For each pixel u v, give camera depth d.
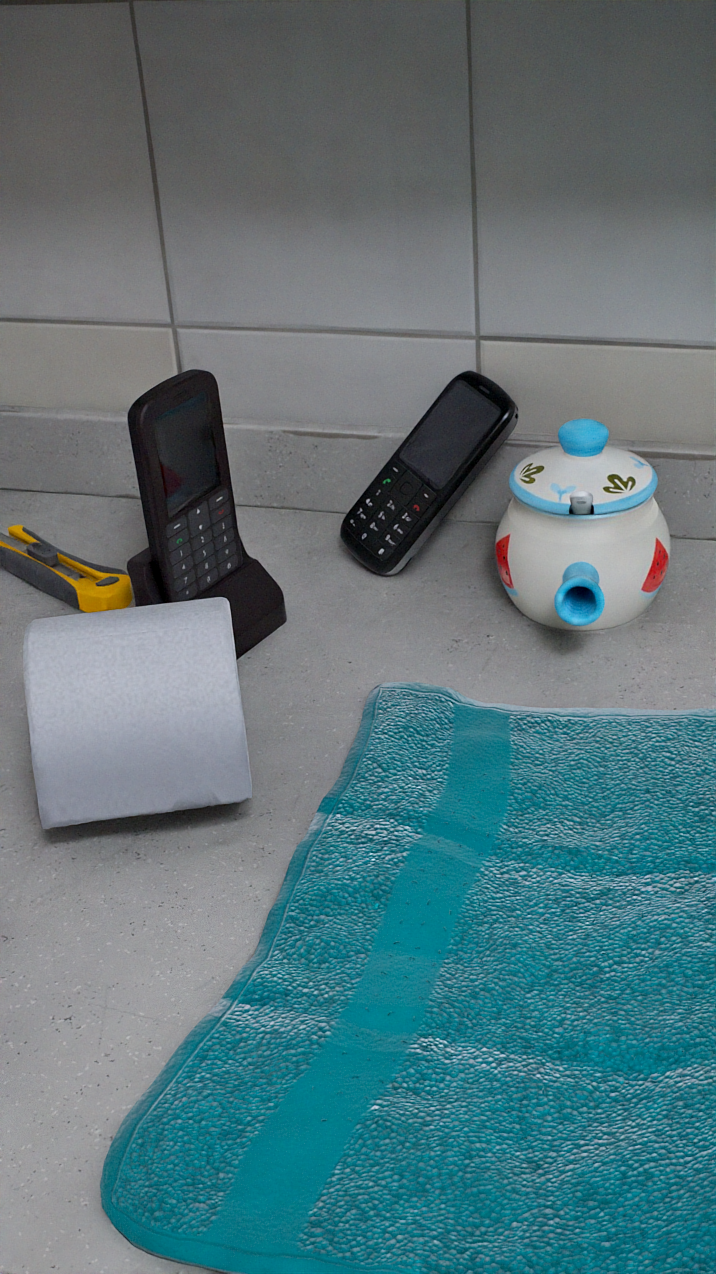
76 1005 0.665
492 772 0.774
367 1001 0.648
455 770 0.778
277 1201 0.566
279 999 0.649
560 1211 0.551
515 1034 0.627
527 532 0.874
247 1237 0.549
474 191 0.915
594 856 0.716
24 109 0.967
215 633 0.742
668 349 0.932
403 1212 0.558
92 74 0.943
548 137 0.887
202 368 1.027
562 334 0.945
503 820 0.744
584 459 0.867
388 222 0.939
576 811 0.746
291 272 0.974
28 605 0.961
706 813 0.737
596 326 0.937
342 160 0.927
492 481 0.992
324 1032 0.630
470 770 0.779
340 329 0.985
